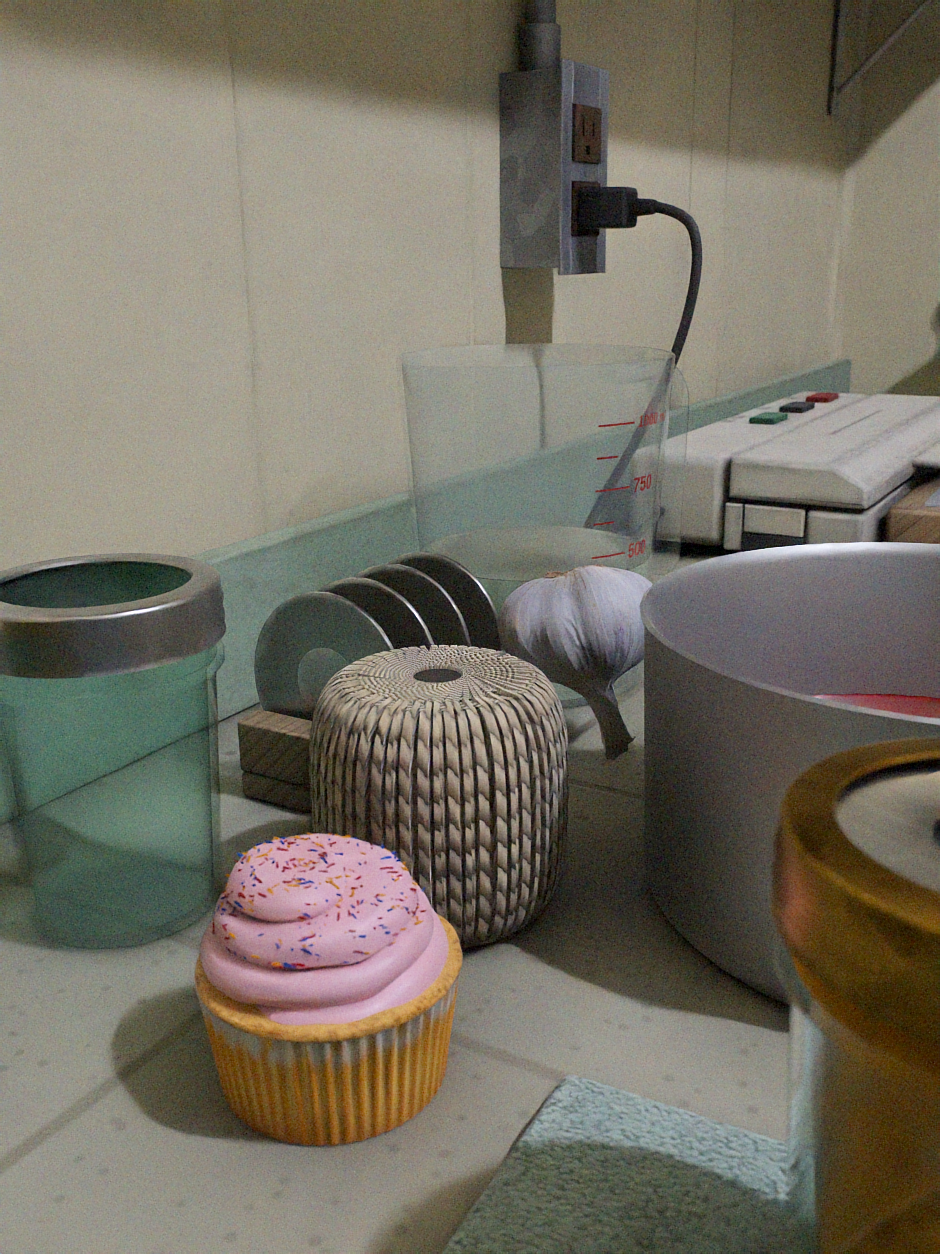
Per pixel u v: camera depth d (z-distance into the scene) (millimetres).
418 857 325
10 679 415
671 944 344
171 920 360
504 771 322
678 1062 295
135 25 459
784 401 999
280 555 529
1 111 416
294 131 543
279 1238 244
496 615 466
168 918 362
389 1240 243
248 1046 261
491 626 467
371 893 273
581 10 752
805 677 435
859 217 1284
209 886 379
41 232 436
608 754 465
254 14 512
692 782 321
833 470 710
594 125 696
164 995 324
